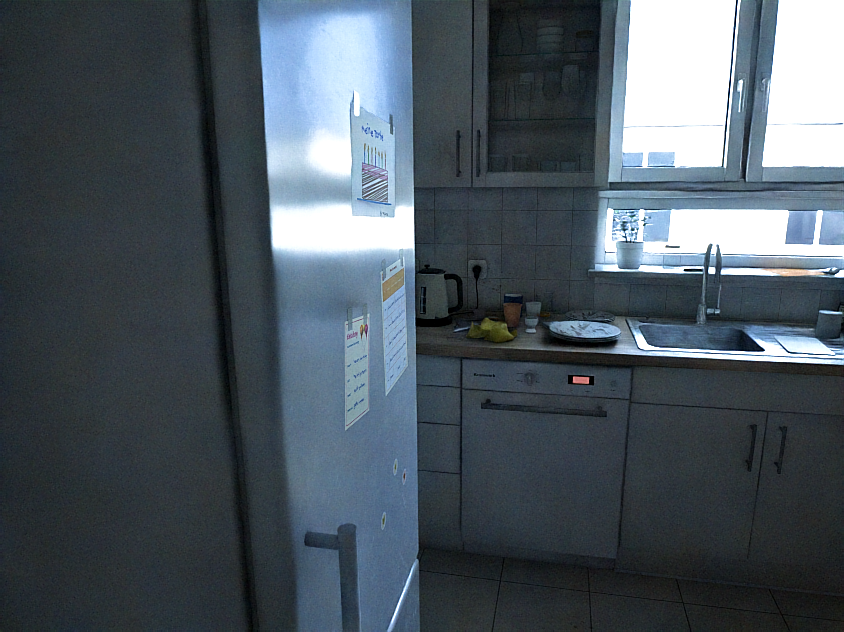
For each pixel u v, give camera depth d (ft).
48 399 2.202
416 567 4.215
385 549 3.377
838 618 6.653
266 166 1.846
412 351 3.820
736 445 6.679
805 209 8.200
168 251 1.953
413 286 3.774
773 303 8.006
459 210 8.626
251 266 1.901
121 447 2.178
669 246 8.203
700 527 6.981
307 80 2.103
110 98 1.875
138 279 2.002
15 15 1.881
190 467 2.131
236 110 1.796
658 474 6.946
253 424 2.033
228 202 1.869
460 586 7.317
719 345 7.783
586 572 7.555
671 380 6.672
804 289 7.884
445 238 8.761
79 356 2.126
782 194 8.118
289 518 2.118
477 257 8.724
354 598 2.257
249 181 1.838
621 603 6.981
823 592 7.050
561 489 7.192
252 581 2.238
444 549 8.027
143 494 2.206
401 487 3.683
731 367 6.382
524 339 7.239
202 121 1.853
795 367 6.242
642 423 6.851
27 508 2.351
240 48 1.751
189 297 1.975
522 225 8.484
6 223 2.067
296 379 2.121
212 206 1.929
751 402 6.539
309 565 2.302
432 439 7.459
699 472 6.837
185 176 1.880
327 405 2.422
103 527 2.286
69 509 2.303
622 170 8.531
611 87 6.815
